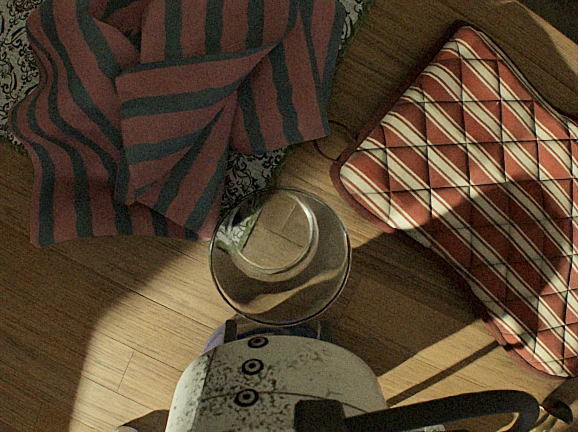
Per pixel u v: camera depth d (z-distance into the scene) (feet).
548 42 1.021
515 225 0.959
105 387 1.032
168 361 1.036
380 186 0.934
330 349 0.465
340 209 1.026
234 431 0.306
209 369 0.436
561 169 0.957
